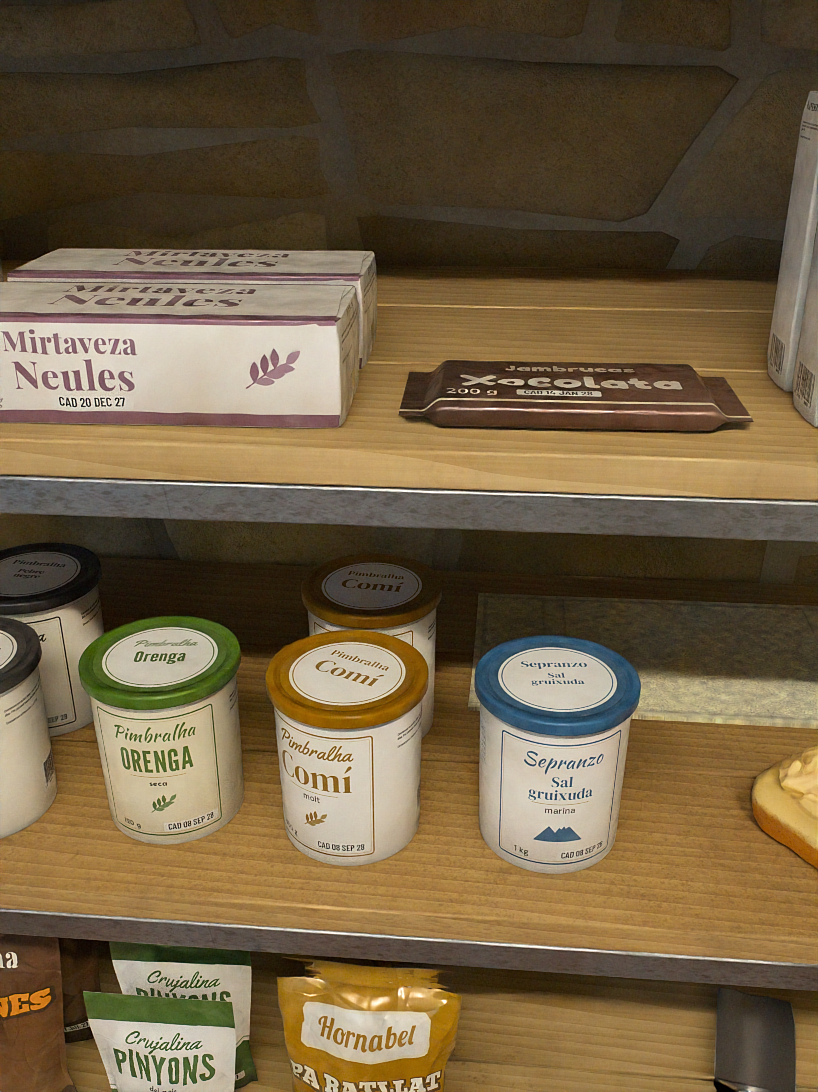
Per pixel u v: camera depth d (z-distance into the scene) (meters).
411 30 0.916
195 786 0.728
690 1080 0.956
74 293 0.612
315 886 0.708
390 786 0.704
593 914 0.684
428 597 0.805
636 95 0.922
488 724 0.697
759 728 0.867
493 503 0.555
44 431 0.576
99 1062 0.975
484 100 0.935
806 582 1.116
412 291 0.888
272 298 0.599
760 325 0.780
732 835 0.751
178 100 0.958
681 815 0.771
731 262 0.981
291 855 0.735
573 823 0.697
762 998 1.003
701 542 1.105
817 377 0.566
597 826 0.707
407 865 0.725
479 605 1.048
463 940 0.693
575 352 0.716
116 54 0.959
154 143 0.990
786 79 0.913
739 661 0.952
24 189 1.011
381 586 0.824
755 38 0.906
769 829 0.741
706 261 0.986
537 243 0.986
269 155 0.978
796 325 0.613
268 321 0.552
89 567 0.856
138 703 0.684
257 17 0.924
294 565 1.138
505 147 0.949
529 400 0.569
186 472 0.564
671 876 0.715
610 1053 0.982
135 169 0.993
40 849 0.741
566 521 0.556
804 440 0.558
